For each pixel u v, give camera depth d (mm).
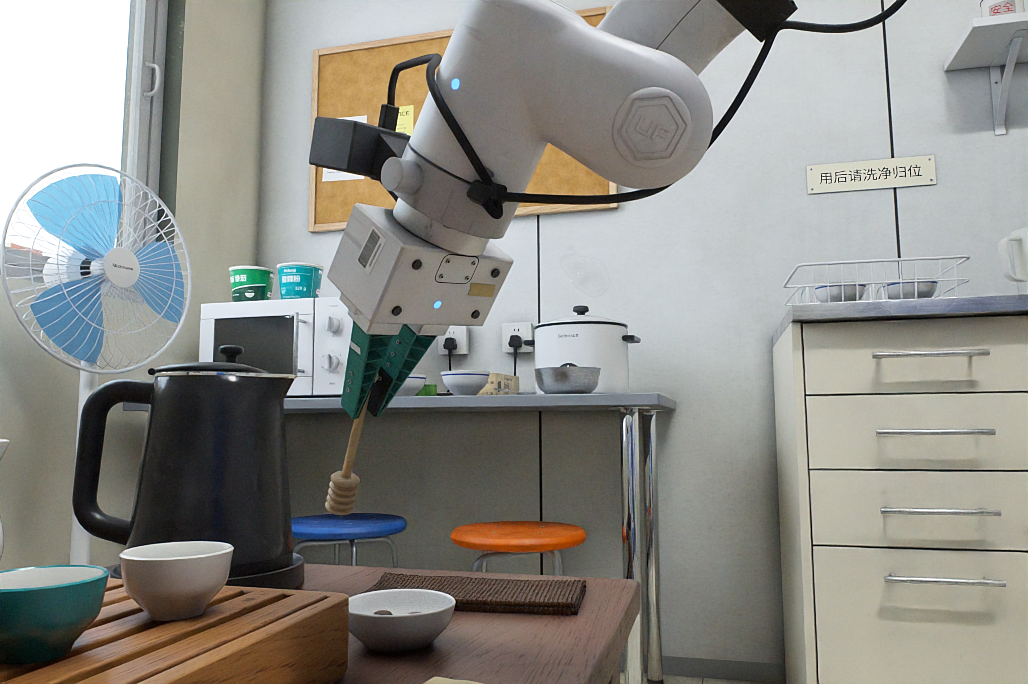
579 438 2175
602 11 2265
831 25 470
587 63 394
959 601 1394
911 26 2052
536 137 422
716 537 2049
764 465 2036
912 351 1422
